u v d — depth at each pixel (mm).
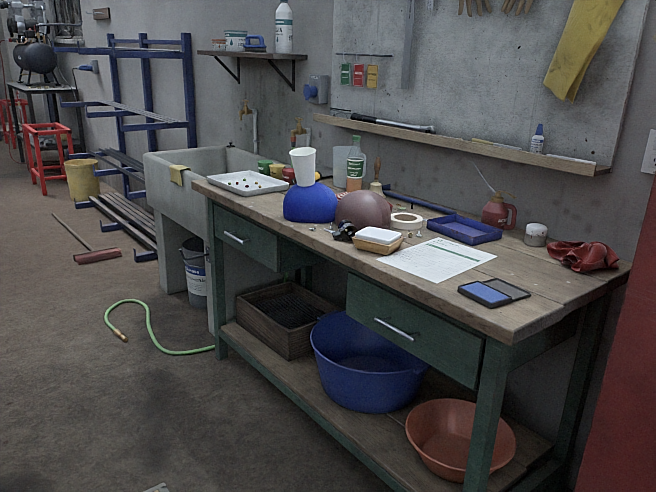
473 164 1816
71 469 1880
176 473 1880
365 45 2185
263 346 2321
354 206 1662
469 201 1967
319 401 1972
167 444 2016
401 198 2074
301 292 2581
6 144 7643
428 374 2159
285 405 2260
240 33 2800
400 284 1371
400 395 1884
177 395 2300
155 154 2993
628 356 1139
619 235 1562
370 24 2139
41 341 2674
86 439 2025
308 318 2575
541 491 1854
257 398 2299
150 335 2743
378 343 2243
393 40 2061
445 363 1367
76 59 5642
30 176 5893
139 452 1971
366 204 1652
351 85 2300
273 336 2263
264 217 1849
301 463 1946
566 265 1487
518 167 1779
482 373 1276
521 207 1801
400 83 2077
